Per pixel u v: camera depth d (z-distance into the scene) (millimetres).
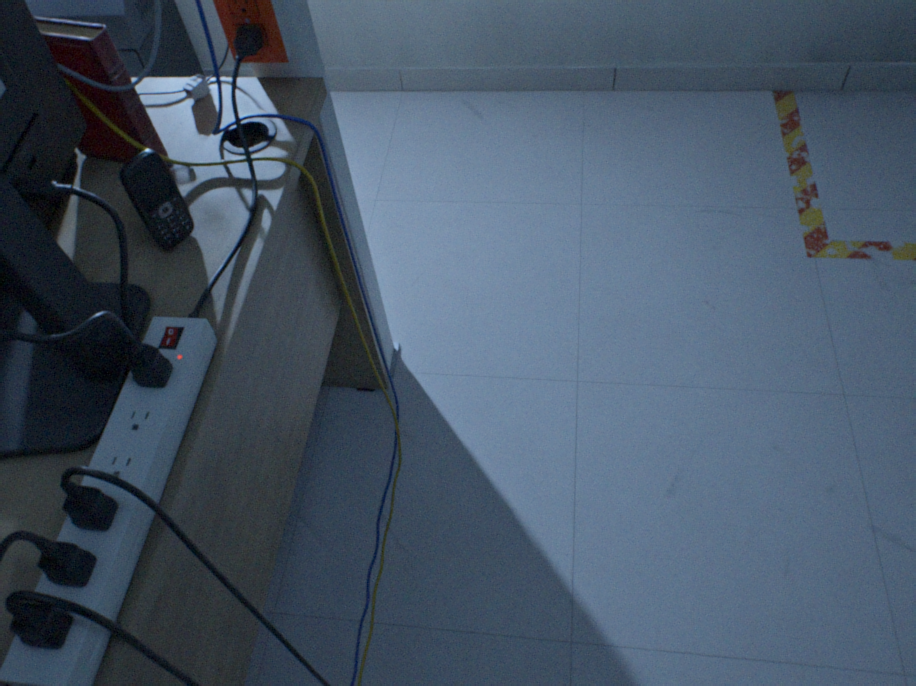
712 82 2045
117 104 843
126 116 855
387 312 1708
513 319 1665
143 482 622
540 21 1969
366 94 2191
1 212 575
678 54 2000
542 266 1748
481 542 1373
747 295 1649
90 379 715
